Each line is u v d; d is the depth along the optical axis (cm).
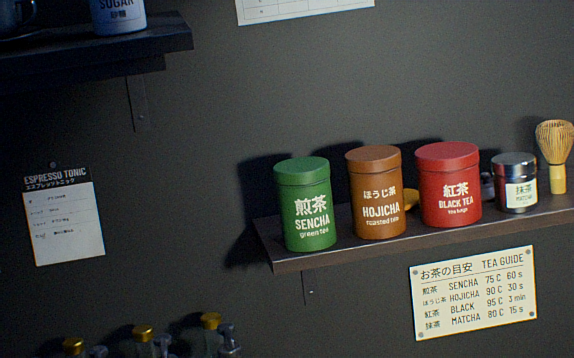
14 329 174.7
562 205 165.8
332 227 160.8
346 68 173.1
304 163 160.3
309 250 159.5
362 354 186.7
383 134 177.0
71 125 167.8
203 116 171.0
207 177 173.7
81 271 174.1
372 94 174.9
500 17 175.3
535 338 191.8
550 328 191.8
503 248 186.1
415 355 188.5
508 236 185.7
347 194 178.6
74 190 170.2
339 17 170.7
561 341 192.9
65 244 172.2
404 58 174.3
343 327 184.7
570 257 188.9
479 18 174.8
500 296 187.2
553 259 188.4
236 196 175.4
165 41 145.7
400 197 161.1
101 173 170.5
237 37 168.7
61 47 144.9
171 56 167.7
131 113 168.9
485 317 187.8
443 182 160.4
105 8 147.4
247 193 175.6
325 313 183.5
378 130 176.7
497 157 166.8
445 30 174.3
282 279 180.5
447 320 186.6
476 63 176.6
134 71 146.5
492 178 181.8
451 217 161.8
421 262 184.1
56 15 163.1
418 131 177.9
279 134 173.9
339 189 178.2
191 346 180.8
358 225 162.1
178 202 173.9
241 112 171.9
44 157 168.3
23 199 169.4
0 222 169.8
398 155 159.6
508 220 162.8
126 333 178.2
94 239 172.9
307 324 183.4
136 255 175.0
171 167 172.3
